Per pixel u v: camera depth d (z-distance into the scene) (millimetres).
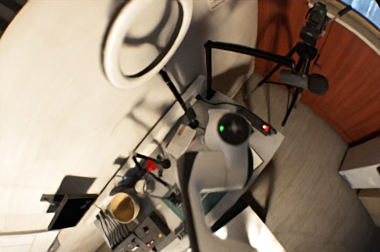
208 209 723
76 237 1143
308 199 969
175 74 721
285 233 994
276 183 1168
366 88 348
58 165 573
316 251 749
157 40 515
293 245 911
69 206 606
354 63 351
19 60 249
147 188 779
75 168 660
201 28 601
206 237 218
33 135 413
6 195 421
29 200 539
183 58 677
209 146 401
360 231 474
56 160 550
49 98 388
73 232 1042
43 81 341
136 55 508
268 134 673
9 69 241
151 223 750
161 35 508
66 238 1024
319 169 972
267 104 1358
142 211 876
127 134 778
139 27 429
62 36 295
